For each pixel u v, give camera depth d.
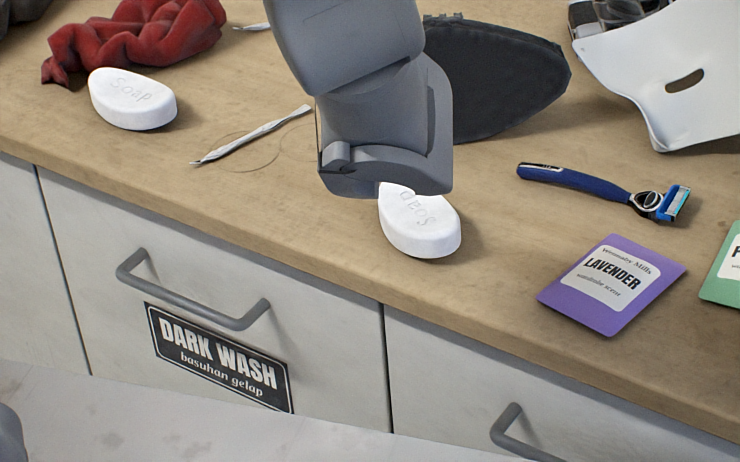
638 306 1.055
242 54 1.380
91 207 1.322
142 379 1.456
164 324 1.367
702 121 1.202
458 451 1.038
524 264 1.112
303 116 1.291
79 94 1.345
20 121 1.316
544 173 1.177
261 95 1.322
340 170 0.899
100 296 1.407
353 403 1.260
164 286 1.328
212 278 1.274
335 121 0.844
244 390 1.353
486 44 1.187
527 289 1.090
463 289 1.095
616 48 1.252
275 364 1.295
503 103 1.219
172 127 1.292
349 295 1.172
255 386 1.337
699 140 1.193
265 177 1.223
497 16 1.401
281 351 1.278
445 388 1.170
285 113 1.296
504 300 1.082
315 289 1.194
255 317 1.232
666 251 1.113
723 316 1.052
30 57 1.403
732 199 1.156
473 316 1.072
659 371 1.013
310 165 1.232
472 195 1.184
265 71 1.353
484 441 1.181
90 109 1.324
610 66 1.243
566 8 1.404
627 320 1.047
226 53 1.383
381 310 1.165
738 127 1.176
